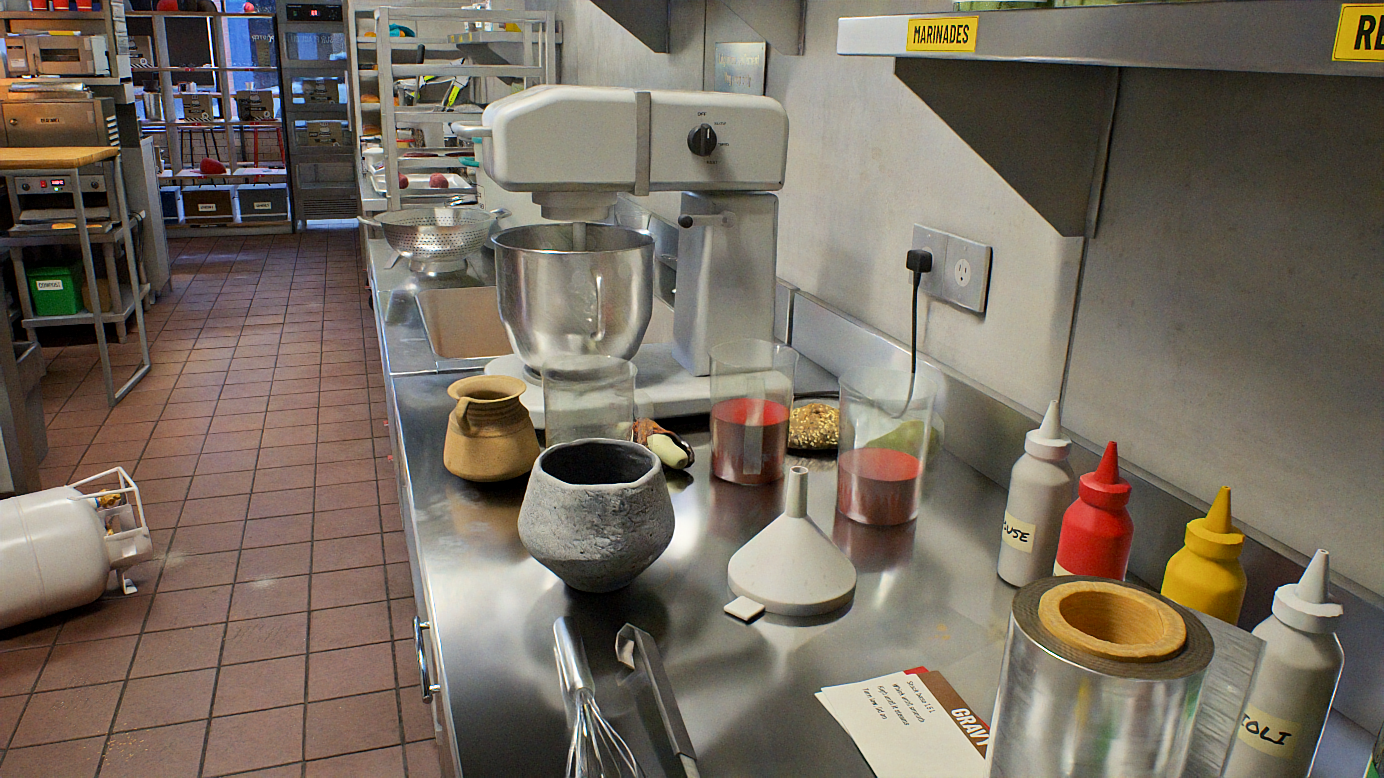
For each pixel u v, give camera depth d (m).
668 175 1.280
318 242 7.266
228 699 2.147
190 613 2.471
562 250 1.447
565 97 1.207
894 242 1.397
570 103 1.210
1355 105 0.731
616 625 0.862
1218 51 0.523
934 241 1.279
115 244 4.724
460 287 2.079
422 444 1.246
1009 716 0.527
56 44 4.581
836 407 1.418
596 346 1.292
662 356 1.492
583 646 0.798
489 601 0.894
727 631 0.858
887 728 0.731
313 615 2.484
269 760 1.966
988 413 1.179
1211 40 0.526
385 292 2.018
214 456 3.430
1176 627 0.506
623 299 1.283
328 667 2.274
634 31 2.236
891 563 0.981
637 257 1.282
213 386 4.136
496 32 3.241
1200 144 0.875
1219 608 0.724
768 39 1.600
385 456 3.473
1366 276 0.736
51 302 4.568
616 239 1.434
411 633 2.420
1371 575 0.751
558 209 1.283
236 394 4.049
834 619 0.880
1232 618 0.731
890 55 0.843
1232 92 0.837
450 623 0.858
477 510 1.071
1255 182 0.824
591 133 1.230
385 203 3.291
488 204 2.366
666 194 2.380
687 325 1.420
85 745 1.983
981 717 0.751
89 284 3.698
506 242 1.376
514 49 3.331
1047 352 1.103
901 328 1.400
